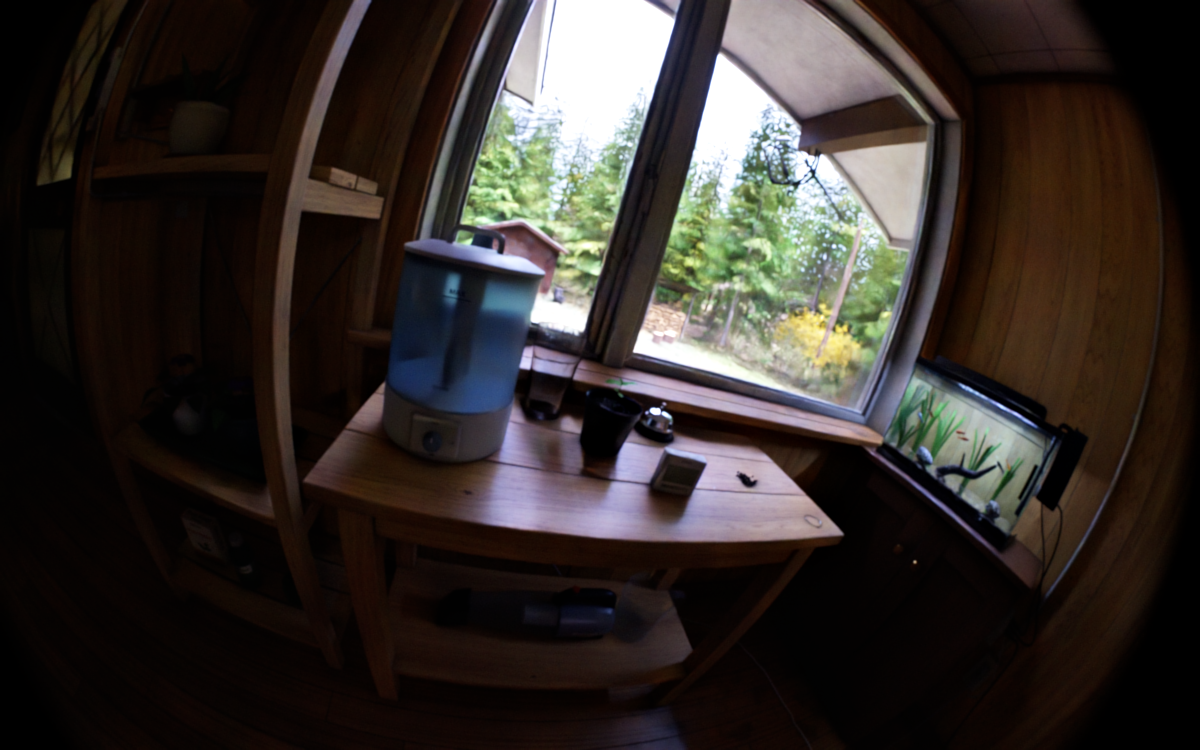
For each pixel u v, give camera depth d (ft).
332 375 2.236
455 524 1.126
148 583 1.351
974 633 1.108
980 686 1.079
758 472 2.068
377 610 1.352
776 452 3.024
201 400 1.366
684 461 1.562
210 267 1.781
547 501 1.354
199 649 1.257
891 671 1.650
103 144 0.485
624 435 1.767
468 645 1.967
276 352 1.059
